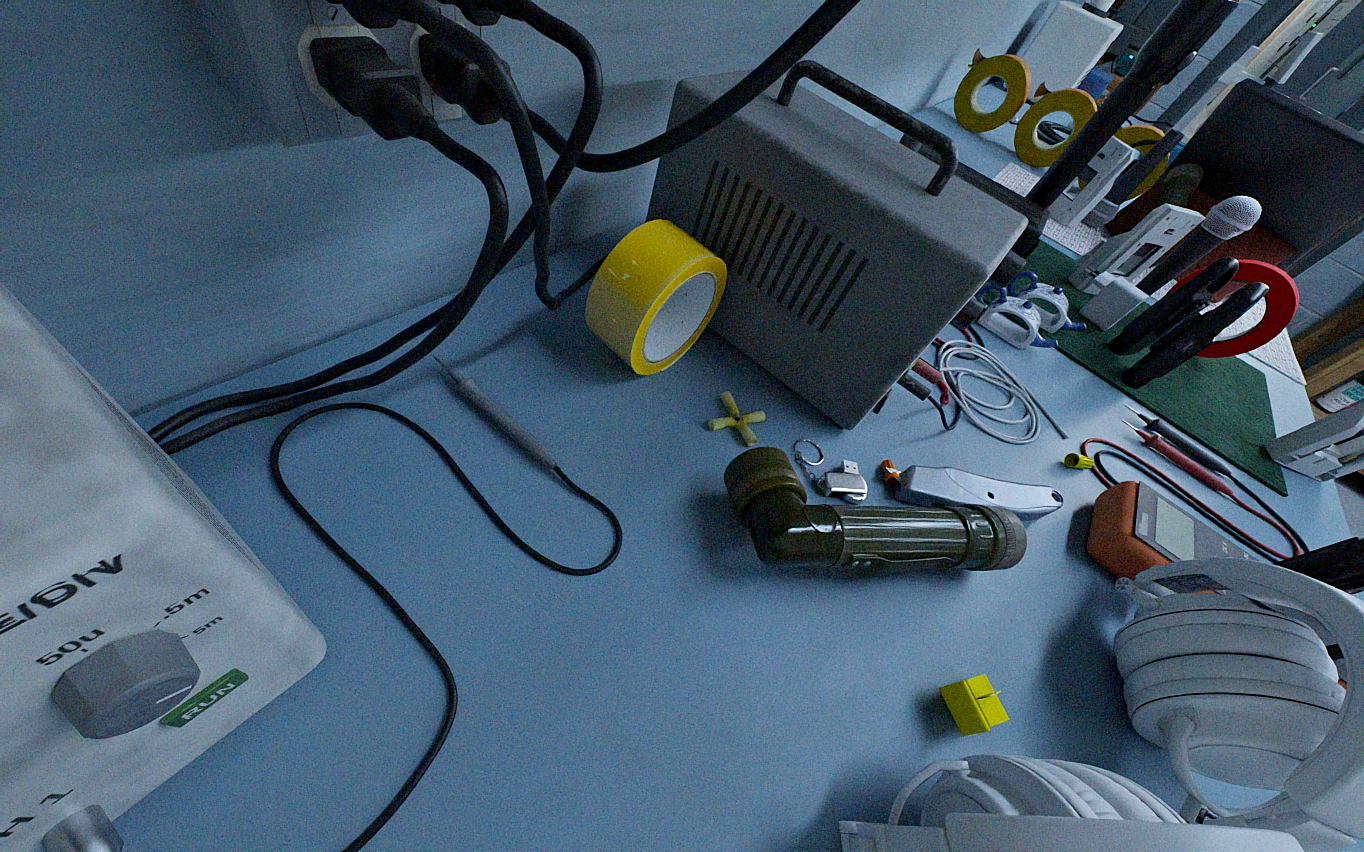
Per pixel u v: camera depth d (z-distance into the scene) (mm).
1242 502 513
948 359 524
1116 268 698
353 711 228
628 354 352
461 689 243
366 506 283
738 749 260
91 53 194
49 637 115
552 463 321
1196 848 160
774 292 385
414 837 208
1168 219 640
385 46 212
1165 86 2427
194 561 134
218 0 185
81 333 247
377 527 278
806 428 415
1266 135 770
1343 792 230
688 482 351
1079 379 583
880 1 660
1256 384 698
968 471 436
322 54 189
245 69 201
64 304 235
